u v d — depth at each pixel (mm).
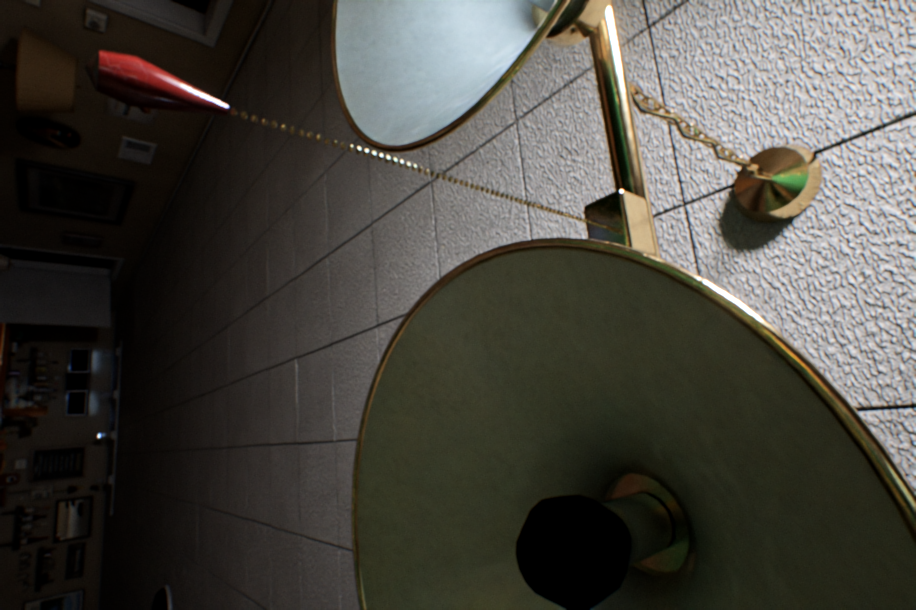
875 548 151
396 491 370
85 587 6863
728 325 181
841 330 618
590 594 250
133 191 4265
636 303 222
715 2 768
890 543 145
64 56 2462
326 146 1890
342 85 446
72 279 6035
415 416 362
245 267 2601
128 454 5624
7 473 6626
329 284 1793
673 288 197
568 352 285
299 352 1963
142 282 5664
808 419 164
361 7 459
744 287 709
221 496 2668
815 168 641
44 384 6965
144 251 5542
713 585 256
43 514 6759
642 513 301
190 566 3089
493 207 1134
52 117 3248
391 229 1478
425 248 1335
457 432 356
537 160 1038
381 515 370
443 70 421
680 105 801
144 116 3311
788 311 664
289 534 1922
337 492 1635
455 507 360
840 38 638
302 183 2056
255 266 2471
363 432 371
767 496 200
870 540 152
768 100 700
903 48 589
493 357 322
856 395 603
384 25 454
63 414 7121
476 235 1174
